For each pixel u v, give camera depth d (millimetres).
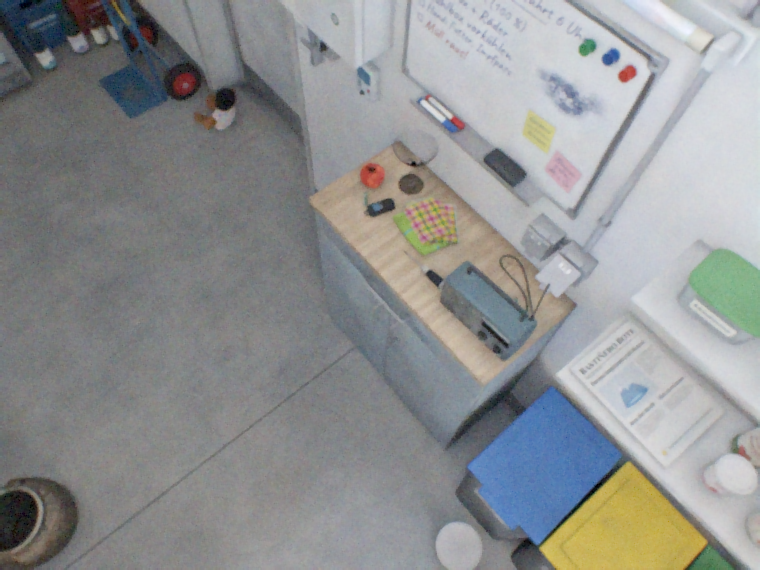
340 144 2164
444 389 1756
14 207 2745
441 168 1689
